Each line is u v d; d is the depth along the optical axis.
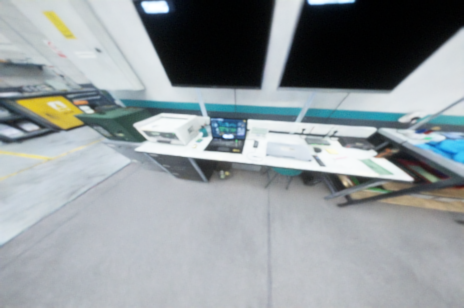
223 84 0.738
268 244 0.890
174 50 0.625
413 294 0.696
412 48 0.493
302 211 1.109
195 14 0.504
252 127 0.959
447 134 0.790
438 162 0.588
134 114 0.884
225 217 1.054
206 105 0.969
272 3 0.450
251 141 0.970
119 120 0.797
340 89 0.663
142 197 1.211
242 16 0.489
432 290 0.710
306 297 0.681
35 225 0.978
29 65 2.212
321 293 0.694
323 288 0.710
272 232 0.959
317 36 0.505
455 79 0.603
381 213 1.103
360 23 0.458
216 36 0.553
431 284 0.730
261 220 1.036
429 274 0.767
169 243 0.887
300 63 0.591
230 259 0.816
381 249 0.874
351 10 0.436
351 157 0.799
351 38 0.495
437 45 0.476
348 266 0.794
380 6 0.420
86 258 0.810
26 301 0.656
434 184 0.593
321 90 0.683
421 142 0.712
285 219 1.046
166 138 0.845
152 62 0.753
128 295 0.678
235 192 1.277
